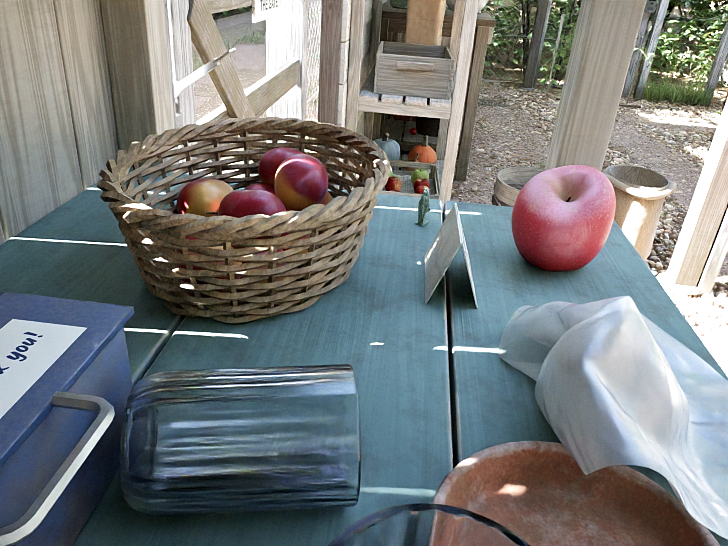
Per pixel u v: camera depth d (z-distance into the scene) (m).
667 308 0.482
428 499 0.292
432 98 2.309
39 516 0.177
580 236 0.491
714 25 6.799
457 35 2.943
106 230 0.539
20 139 0.516
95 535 0.262
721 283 2.443
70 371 0.237
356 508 0.284
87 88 0.611
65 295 0.436
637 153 4.228
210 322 0.418
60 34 0.558
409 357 0.397
